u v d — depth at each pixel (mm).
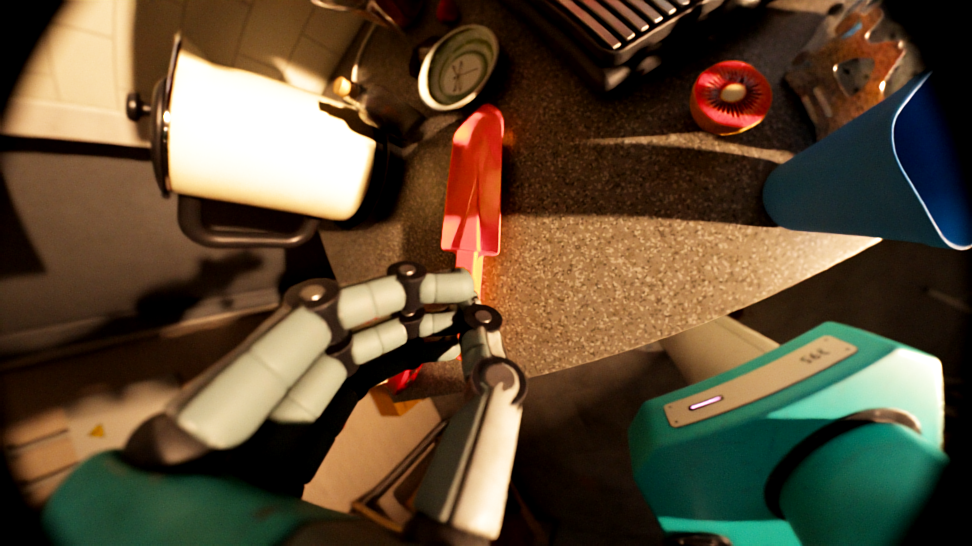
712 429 139
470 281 75
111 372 410
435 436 1478
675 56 104
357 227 275
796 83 66
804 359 116
